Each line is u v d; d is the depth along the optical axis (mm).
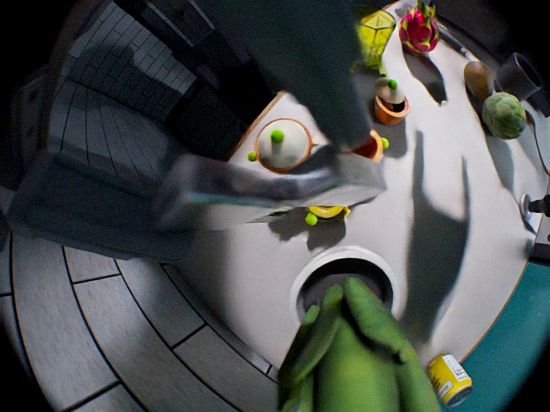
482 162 184
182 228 65
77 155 275
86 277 155
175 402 117
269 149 208
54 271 105
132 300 205
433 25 117
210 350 238
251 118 986
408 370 62
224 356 245
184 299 299
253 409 170
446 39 169
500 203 167
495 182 172
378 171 66
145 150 692
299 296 185
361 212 255
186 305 290
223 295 312
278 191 64
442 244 214
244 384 212
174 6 230
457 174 206
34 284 63
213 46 459
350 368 60
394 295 150
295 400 67
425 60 211
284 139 201
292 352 102
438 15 168
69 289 115
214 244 318
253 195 55
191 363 192
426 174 226
